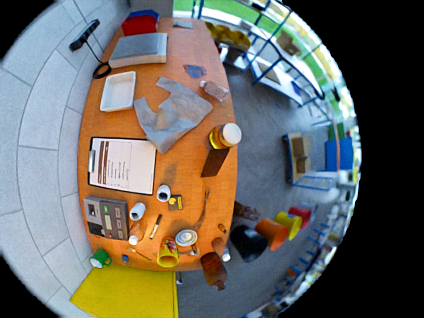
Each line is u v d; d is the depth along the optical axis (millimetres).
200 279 1252
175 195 438
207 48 475
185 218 443
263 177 1316
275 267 1204
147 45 398
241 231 1138
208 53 473
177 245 438
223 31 866
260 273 1217
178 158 452
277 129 1340
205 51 474
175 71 467
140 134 457
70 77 314
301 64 517
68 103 354
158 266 433
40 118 221
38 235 157
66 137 379
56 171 323
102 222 393
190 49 474
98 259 351
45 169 264
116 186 445
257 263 1243
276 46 517
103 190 449
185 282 1252
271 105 1356
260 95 1362
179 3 1628
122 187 445
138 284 343
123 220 407
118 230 398
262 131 1340
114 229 399
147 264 433
